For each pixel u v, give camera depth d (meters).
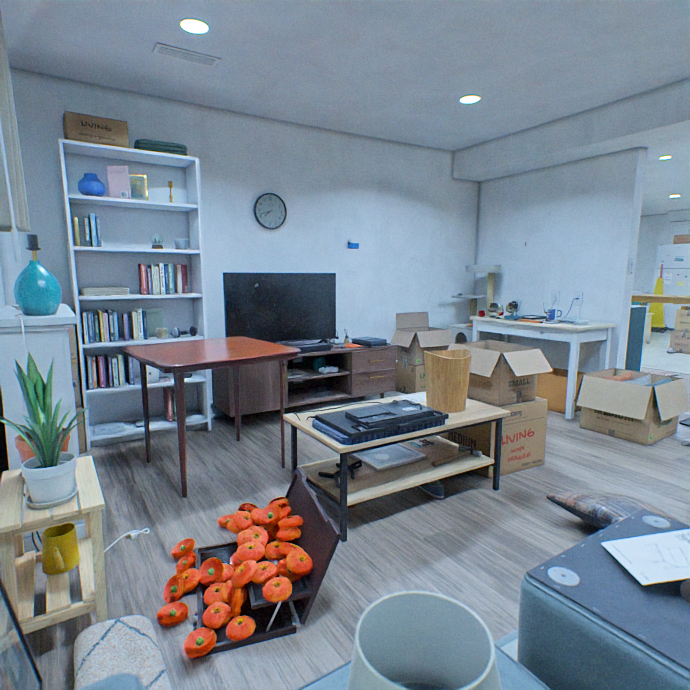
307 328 3.963
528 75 3.019
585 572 0.998
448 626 0.793
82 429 3.114
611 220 3.979
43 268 1.978
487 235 5.065
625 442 3.359
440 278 4.991
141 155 3.164
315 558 1.678
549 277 4.490
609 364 4.084
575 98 3.427
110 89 3.249
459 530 2.201
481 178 4.923
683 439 3.336
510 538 2.141
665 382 3.447
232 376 3.431
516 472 2.840
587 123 3.687
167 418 3.516
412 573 1.889
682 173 6.103
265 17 2.337
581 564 1.024
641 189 3.862
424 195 4.737
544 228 4.496
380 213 4.495
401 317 4.708
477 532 2.186
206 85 3.170
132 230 3.386
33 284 1.929
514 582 1.843
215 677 1.419
